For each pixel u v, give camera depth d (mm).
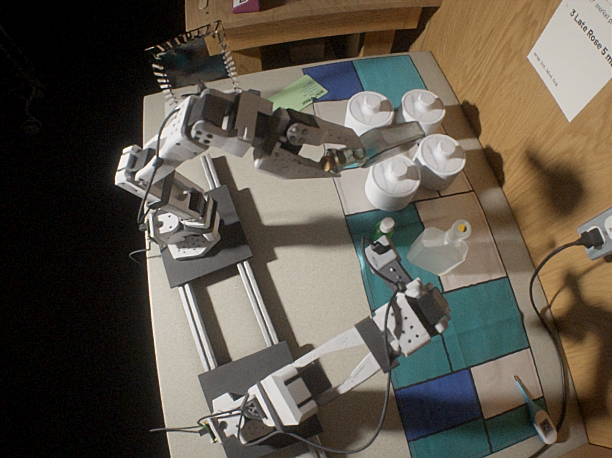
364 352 583
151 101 774
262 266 635
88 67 1846
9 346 1275
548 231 584
